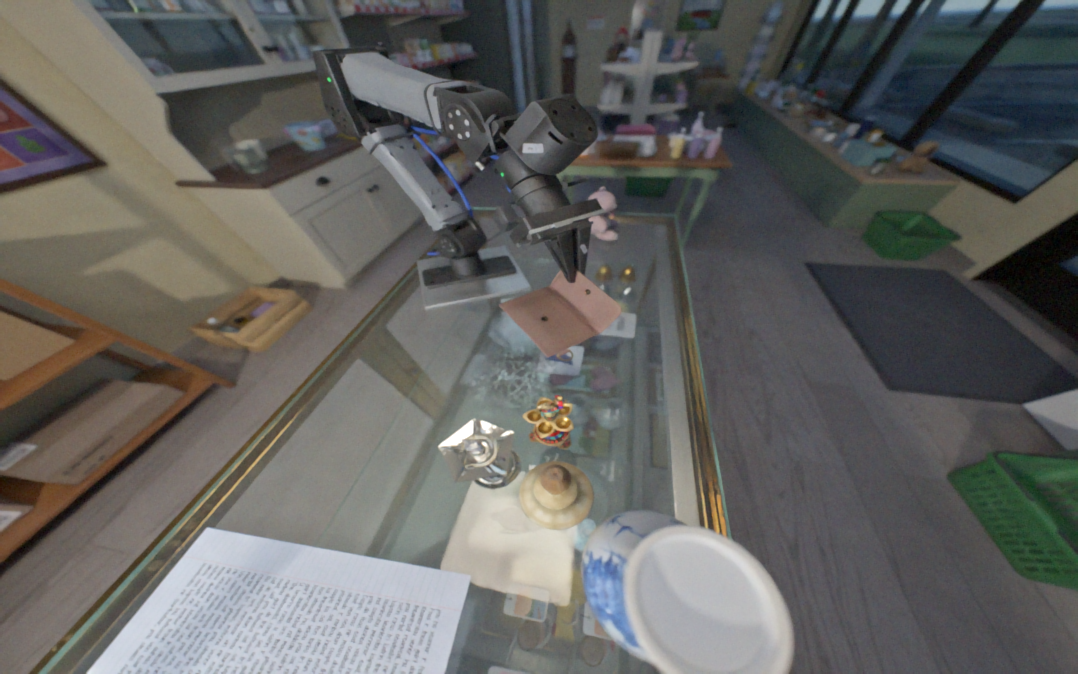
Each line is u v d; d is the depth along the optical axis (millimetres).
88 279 1347
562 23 5293
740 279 2066
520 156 339
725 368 1547
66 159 1241
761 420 1341
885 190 2220
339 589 311
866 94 5472
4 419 1202
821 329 1712
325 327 1885
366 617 295
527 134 318
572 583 710
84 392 1350
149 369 1551
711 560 162
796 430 1303
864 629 877
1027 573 924
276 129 1961
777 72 5108
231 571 325
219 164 1709
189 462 1307
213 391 1570
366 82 398
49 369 1055
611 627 195
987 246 1905
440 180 3044
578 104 315
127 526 1141
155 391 1338
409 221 2644
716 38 5145
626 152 1857
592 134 318
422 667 271
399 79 369
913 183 2155
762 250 2310
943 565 970
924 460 1197
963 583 938
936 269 2056
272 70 1594
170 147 1417
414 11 2418
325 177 1821
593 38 5389
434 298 629
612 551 207
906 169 2227
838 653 846
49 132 1195
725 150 4077
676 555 164
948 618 886
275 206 1608
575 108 314
